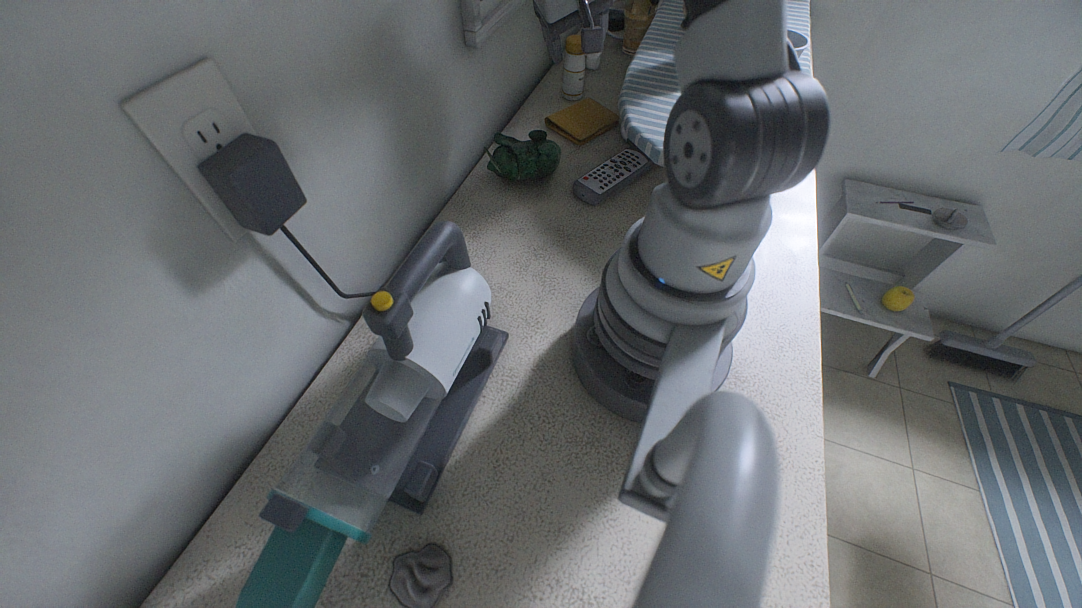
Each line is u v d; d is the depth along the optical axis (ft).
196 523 1.305
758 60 0.780
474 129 2.292
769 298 1.827
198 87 0.938
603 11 1.828
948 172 4.205
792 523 1.305
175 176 0.960
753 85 0.791
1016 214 4.289
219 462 1.317
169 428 1.127
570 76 2.632
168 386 1.089
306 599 1.019
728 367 1.446
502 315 1.747
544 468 1.391
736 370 1.617
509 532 1.277
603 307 1.305
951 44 3.507
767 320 1.758
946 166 4.172
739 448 0.384
